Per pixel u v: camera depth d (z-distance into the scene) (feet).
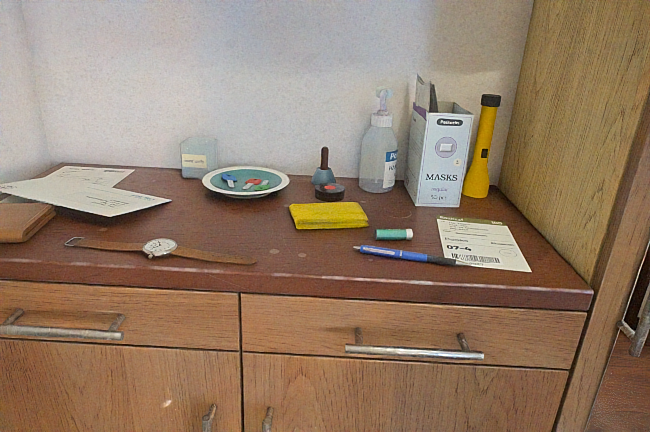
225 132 2.733
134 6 2.489
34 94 2.649
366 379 1.898
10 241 1.830
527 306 1.747
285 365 1.883
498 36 2.494
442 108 2.569
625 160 1.594
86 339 1.862
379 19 2.479
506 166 2.680
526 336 1.797
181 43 2.553
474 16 2.460
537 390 1.894
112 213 2.000
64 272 1.748
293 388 1.926
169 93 2.657
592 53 1.835
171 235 1.976
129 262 1.752
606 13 1.753
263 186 2.472
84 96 2.677
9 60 2.433
